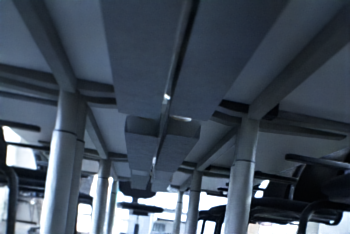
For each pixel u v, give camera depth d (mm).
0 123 1575
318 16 748
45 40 852
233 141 1590
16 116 1773
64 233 1230
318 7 720
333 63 930
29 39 969
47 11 803
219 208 2176
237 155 1311
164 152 1780
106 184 2389
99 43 942
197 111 1135
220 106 1269
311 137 1491
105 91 1213
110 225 3551
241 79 1094
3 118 1847
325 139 1565
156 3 580
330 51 779
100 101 1309
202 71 847
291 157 1527
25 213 7668
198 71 850
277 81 1018
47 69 1157
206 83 913
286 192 2199
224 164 2407
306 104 1224
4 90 1400
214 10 610
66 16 834
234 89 1175
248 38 682
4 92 1337
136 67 827
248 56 750
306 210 994
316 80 1038
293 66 913
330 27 739
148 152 1746
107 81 1194
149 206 3799
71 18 840
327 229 3012
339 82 1032
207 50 747
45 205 1190
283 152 1885
